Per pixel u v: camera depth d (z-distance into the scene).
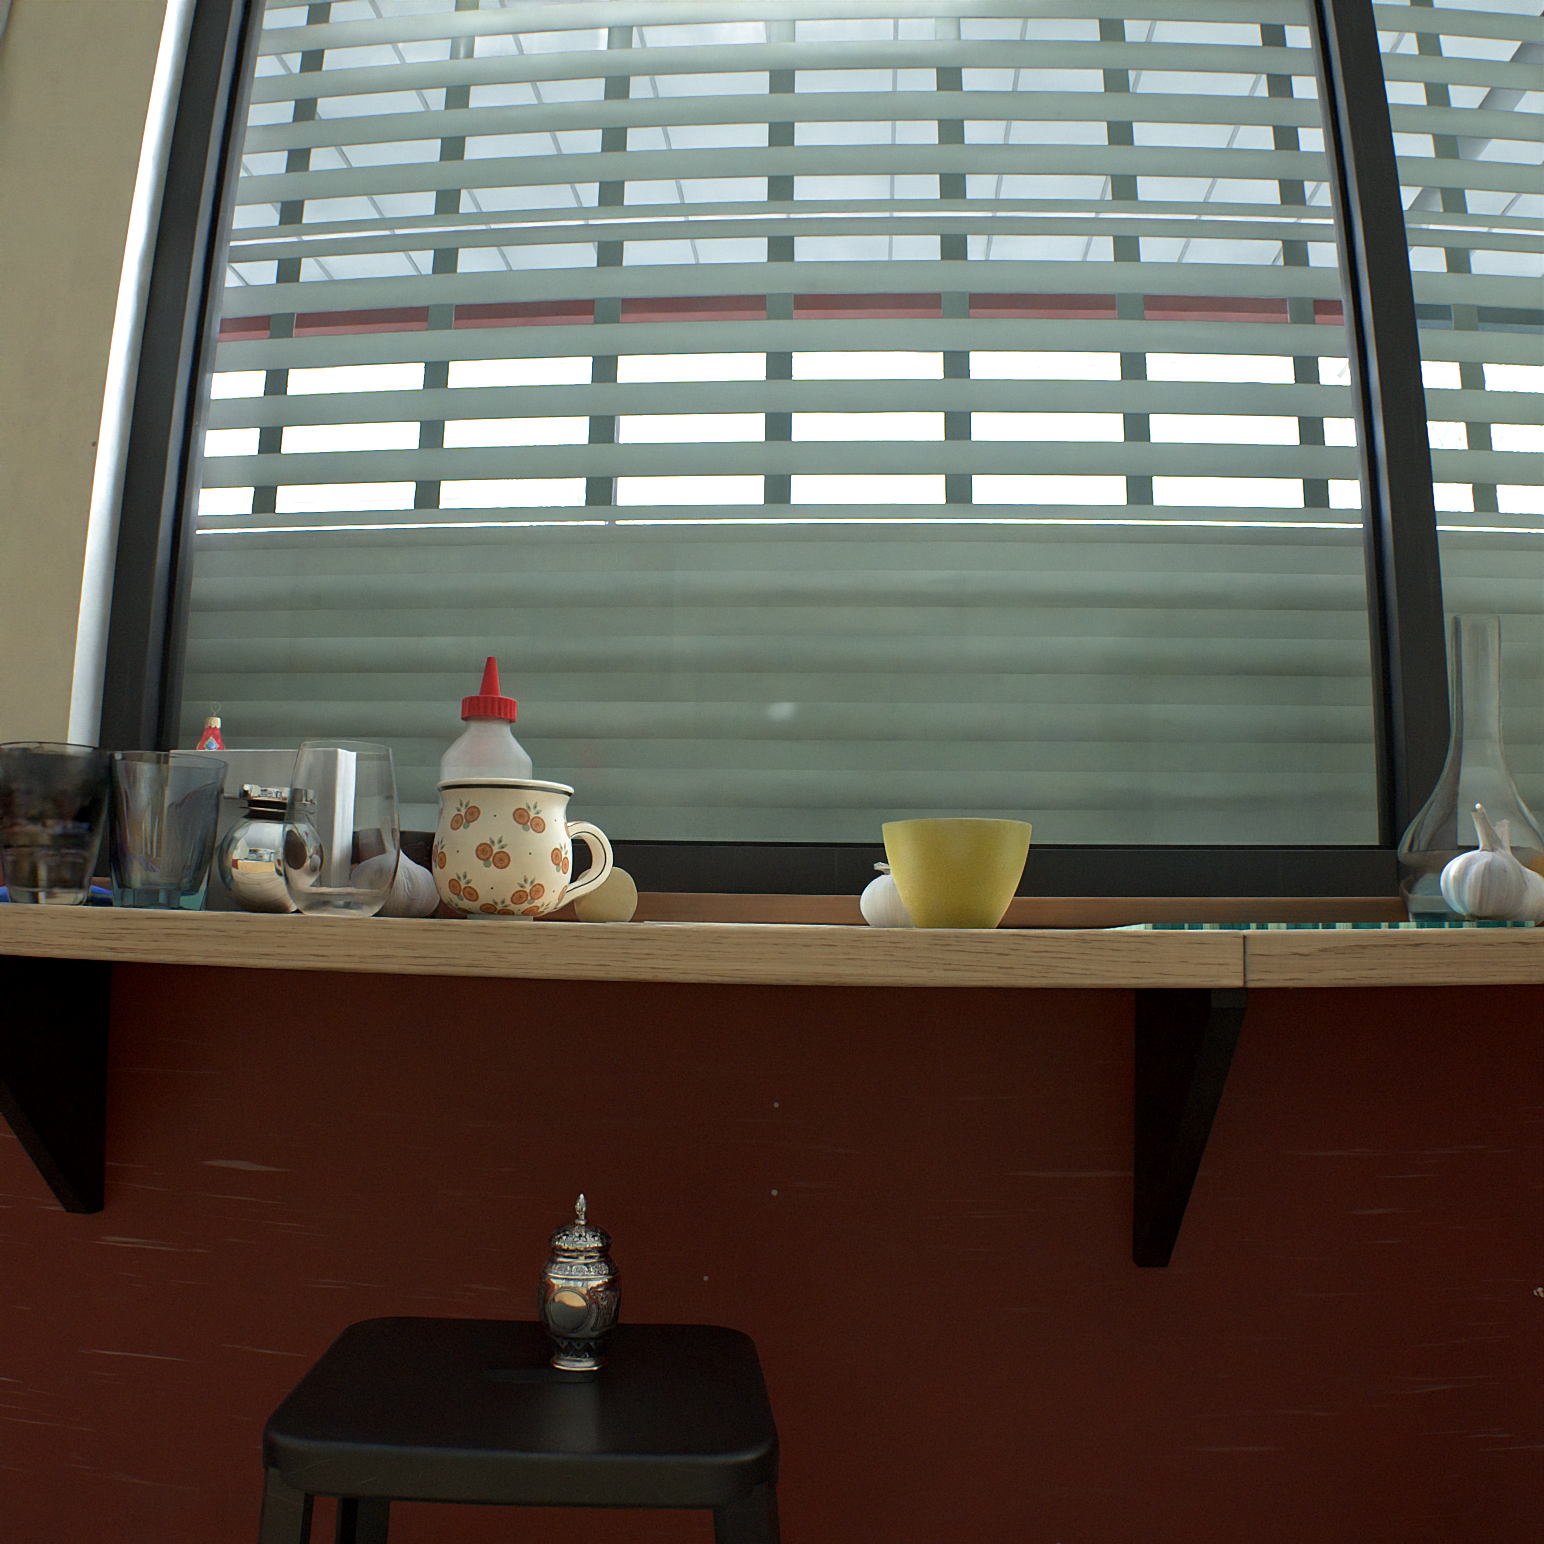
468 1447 0.679
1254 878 1.194
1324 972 0.835
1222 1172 1.108
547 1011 1.173
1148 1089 1.065
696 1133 1.148
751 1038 1.156
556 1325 0.819
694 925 0.875
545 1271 0.831
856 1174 1.133
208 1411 1.144
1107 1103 1.124
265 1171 1.172
